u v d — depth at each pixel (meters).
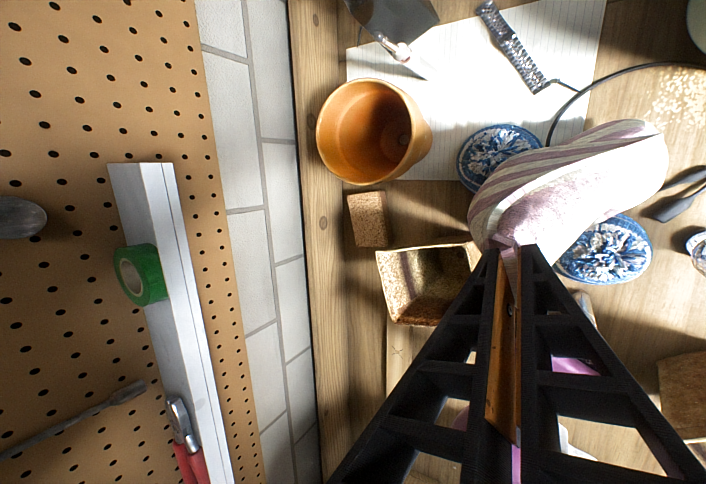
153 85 0.290
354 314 0.622
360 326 0.621
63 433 0.271
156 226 0.223
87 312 0.273
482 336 0.066
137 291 0.264
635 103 0.325
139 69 0.279
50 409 0.261
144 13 0.276
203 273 0.361
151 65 0.286
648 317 0.367
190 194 0.335
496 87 0.388
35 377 0.250
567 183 0.155
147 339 0.319
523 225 0.102
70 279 0.260
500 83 0.384
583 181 0.161
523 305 0.068
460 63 0.402
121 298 0.294
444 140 0.438
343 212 0.569
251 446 0.470
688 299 0.344
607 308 0.387
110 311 0.287
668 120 0.316
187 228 0.337
